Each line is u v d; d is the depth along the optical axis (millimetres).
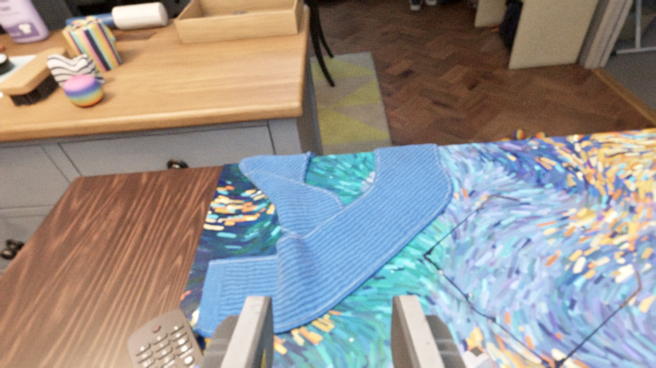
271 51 704
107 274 420
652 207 416
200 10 865
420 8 3215
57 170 659
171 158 644
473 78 2269
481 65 2378
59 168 655
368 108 2124
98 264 432
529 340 324
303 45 713
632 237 390
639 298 343
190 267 416
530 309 344
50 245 461
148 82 655
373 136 1924
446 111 2039
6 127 584
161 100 602
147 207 494
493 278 370
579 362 308
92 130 584
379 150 524
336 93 2282
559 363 289
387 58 2579
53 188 688
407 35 2829
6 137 591
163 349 325
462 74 2317
